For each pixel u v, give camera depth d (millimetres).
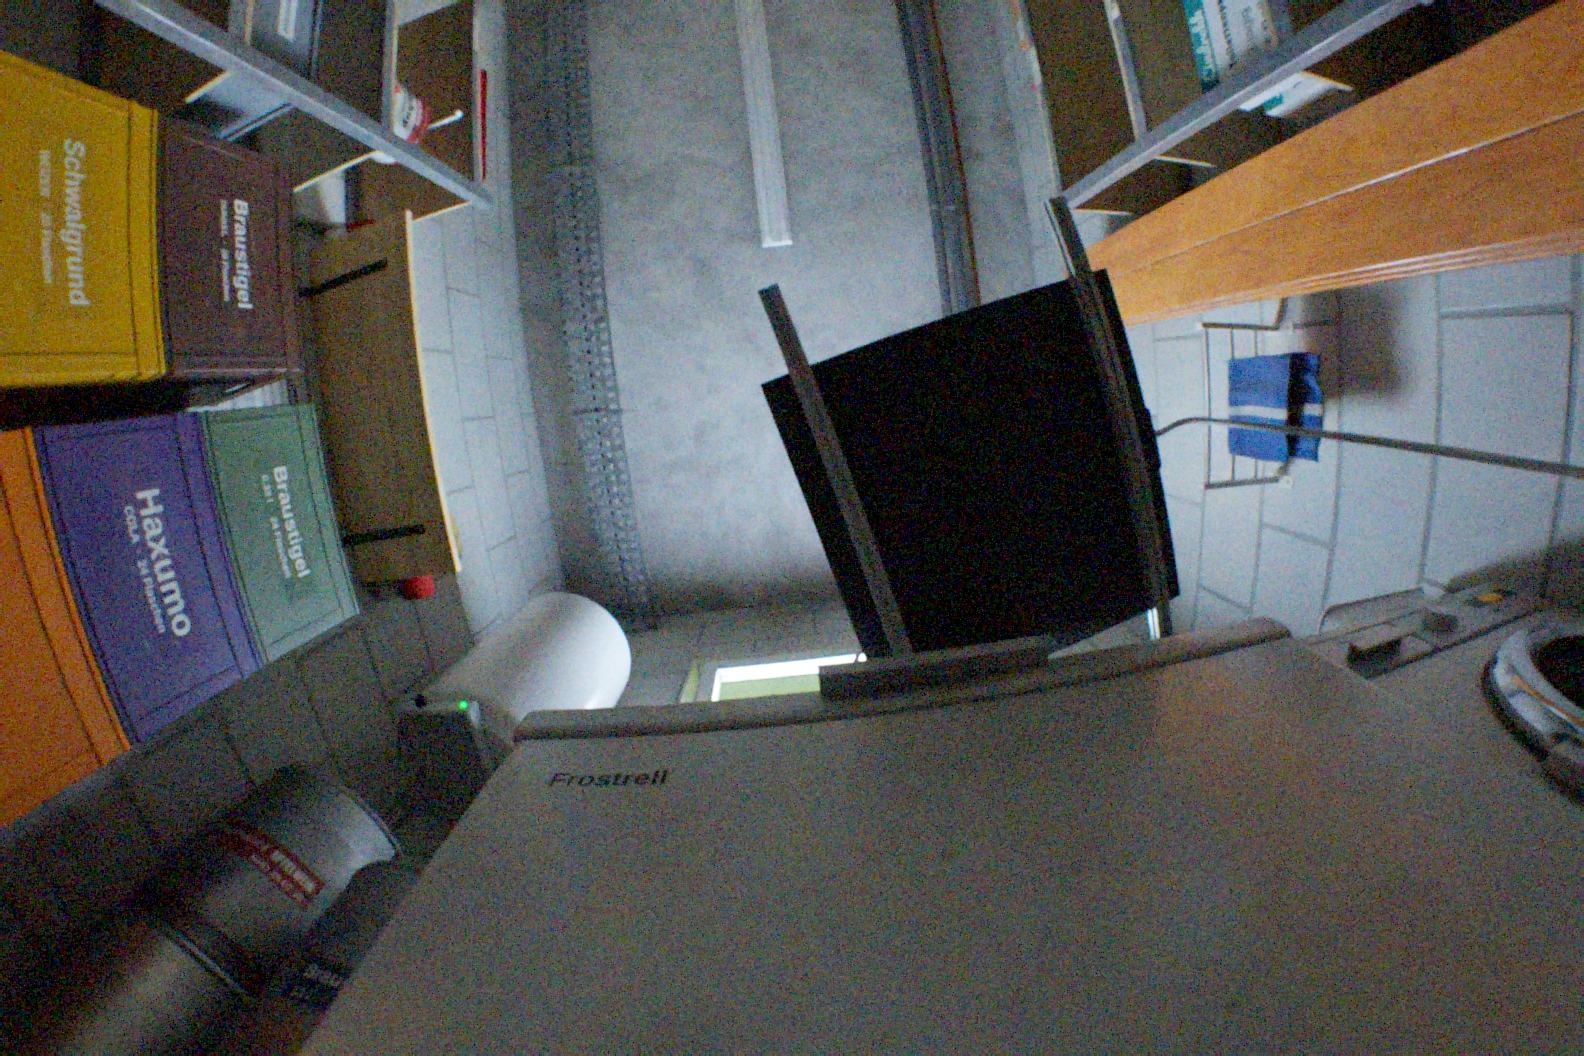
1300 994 171
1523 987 112
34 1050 202
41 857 369
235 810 641
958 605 584
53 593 335
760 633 2406
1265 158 682
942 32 2051
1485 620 472
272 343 699
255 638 648
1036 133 1985
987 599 582
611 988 254
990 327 515
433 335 1674
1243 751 360
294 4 523
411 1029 211
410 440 1186
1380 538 823
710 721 536
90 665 371
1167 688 473
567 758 490
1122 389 509
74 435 365
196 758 699
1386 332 732
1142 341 1639
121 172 371
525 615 1548
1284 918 215
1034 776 396
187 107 503
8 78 209
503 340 2194
